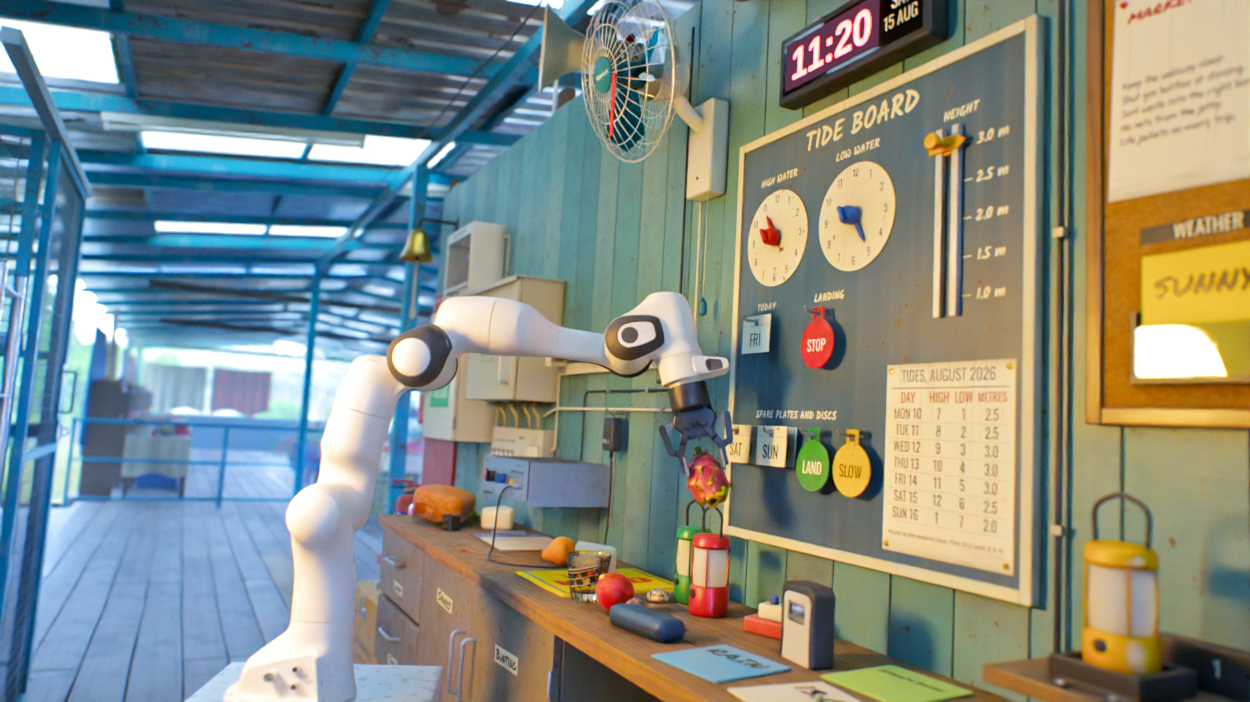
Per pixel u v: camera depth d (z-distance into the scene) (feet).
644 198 7.552
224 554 22.601
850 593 4.837
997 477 3.974
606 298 8.044
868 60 4.899
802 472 5.093
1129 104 3.582
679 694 3.803
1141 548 3.017
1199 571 3.216
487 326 5.208
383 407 5.218
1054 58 3.980
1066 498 3.722
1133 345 3.436
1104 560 3.037
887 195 4.788
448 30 12.169
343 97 14.689
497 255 10.772
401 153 18.364
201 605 16.759
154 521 27.999
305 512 4.838
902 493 4.485
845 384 4.960
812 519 5.104
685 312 5.334
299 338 68.255
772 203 5.748
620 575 5.202
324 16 11.493
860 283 4.927
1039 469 3.828
